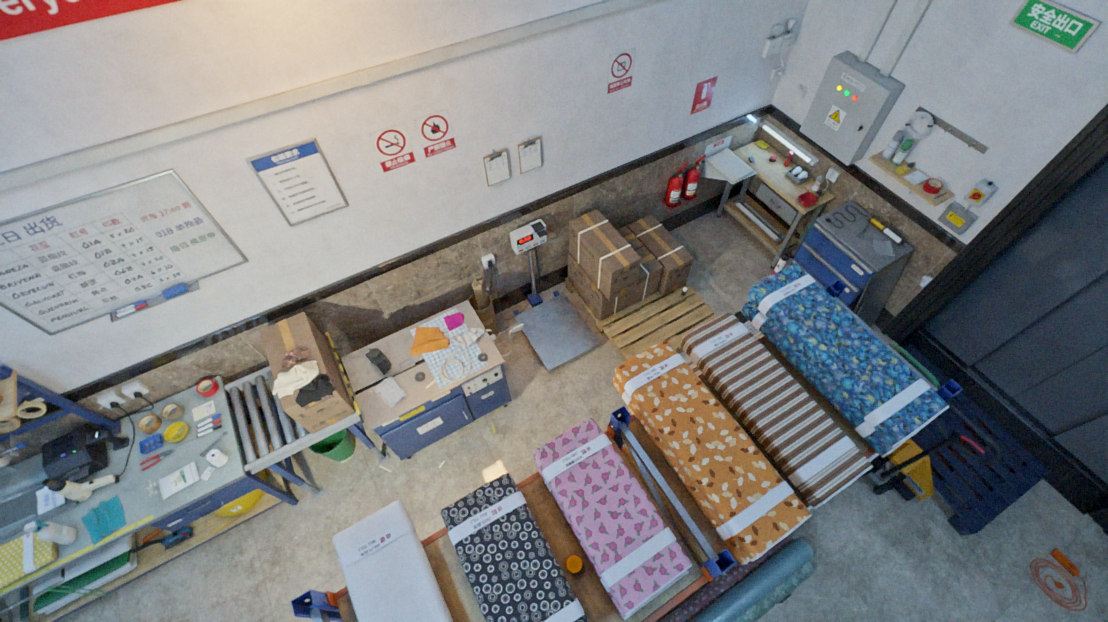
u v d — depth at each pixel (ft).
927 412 5.534
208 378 10.283
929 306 12.478
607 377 13.107
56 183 6.577
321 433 9.802
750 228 15.311
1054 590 10.472
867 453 5.877
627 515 4.967
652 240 13.731
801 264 13.716
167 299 8.368
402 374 10.343
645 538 4.854
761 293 6.437
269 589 10.278
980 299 12.207
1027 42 8.741
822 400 6.251
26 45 5.523
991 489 11.523
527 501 5.519
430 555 5.202
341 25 7.007
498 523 4.909
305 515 11.091
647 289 13.726
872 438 5.785
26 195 6.500
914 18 9.954
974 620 10.148
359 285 10.642
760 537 4.869
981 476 11.286
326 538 10.834
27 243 6.876
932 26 9.866
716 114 13.046
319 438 9.809
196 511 9.503
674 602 4.994
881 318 13.871
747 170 13.706
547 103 9.886
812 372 6.183
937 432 11.839
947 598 10.361
